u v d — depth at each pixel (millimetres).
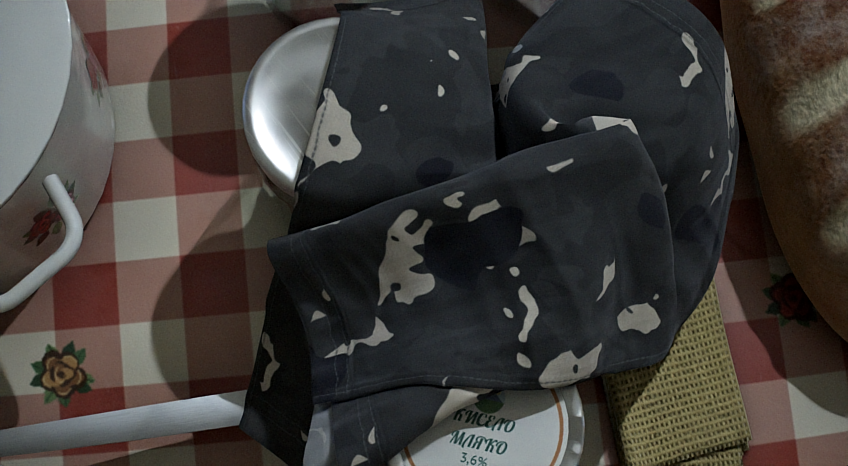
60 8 519
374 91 514
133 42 642
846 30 562
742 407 597
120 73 638
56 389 599
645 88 516
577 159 488
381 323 516
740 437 593
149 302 610
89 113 568
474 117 524
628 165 494
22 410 596
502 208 494
